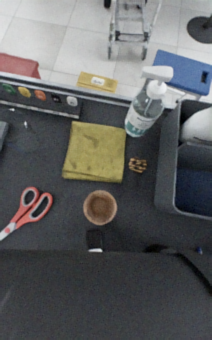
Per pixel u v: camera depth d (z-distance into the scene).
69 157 0.374
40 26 1.730
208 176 0.366
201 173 0.368
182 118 0.393
